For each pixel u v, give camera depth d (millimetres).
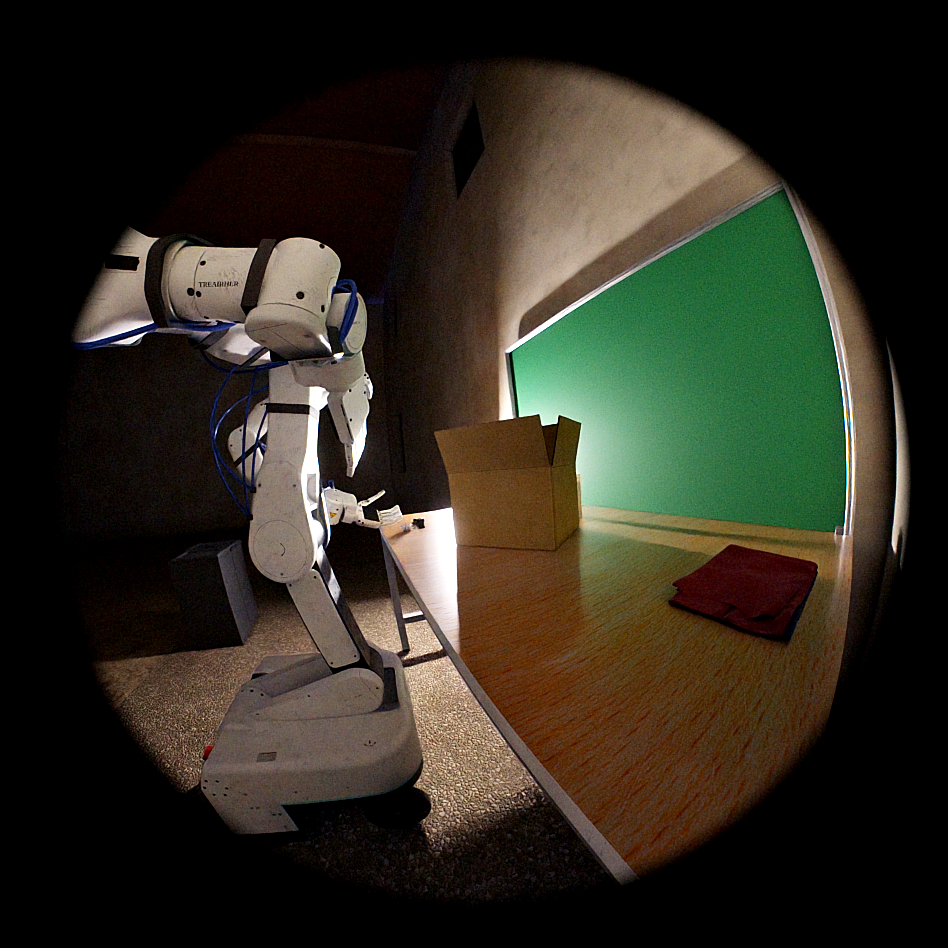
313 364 322
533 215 1289
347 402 372
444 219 2512
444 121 2160
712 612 289
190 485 5197
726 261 524
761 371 530
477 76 1364
